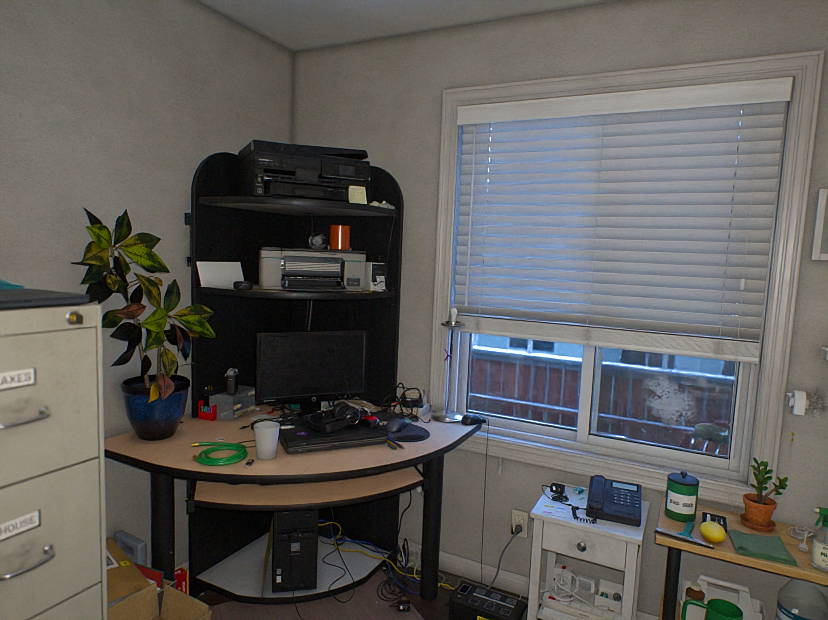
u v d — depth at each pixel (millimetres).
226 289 2190
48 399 1179
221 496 1870
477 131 2397
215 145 2389
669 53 2027
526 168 2308
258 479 1756
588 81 2150
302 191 2117
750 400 2035
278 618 2217
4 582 1132
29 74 1721
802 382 1919
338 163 2214
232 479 1755
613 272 2195
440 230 2476
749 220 1936
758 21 1897
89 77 1886
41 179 1778
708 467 2116
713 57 1965
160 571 1889
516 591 2447
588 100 2129
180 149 2234
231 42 2419
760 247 1953
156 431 2012
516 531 2379
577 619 2015
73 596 1270
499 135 2344
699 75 1980
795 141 1867
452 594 2263
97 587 1318
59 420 1204
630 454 2241
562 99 2168
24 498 1153
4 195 1688
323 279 2306
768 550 1735
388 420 2380
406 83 2513
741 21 1919
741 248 1982
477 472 2501
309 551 2218
